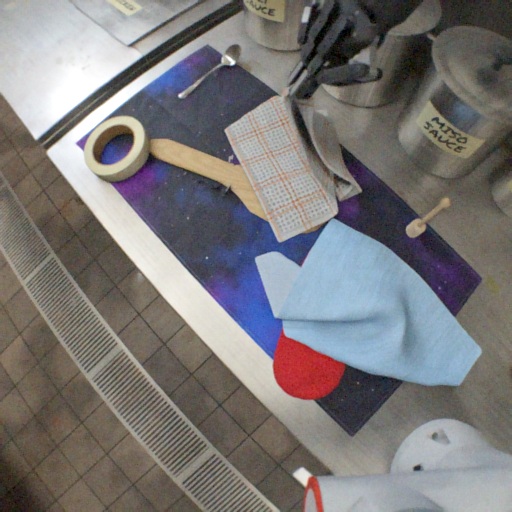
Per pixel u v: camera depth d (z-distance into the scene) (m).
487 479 0.241
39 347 1.205
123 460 1.106
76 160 0.508
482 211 0.484
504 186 0.454
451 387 0.420
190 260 0.464
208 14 0.591
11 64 0.571
